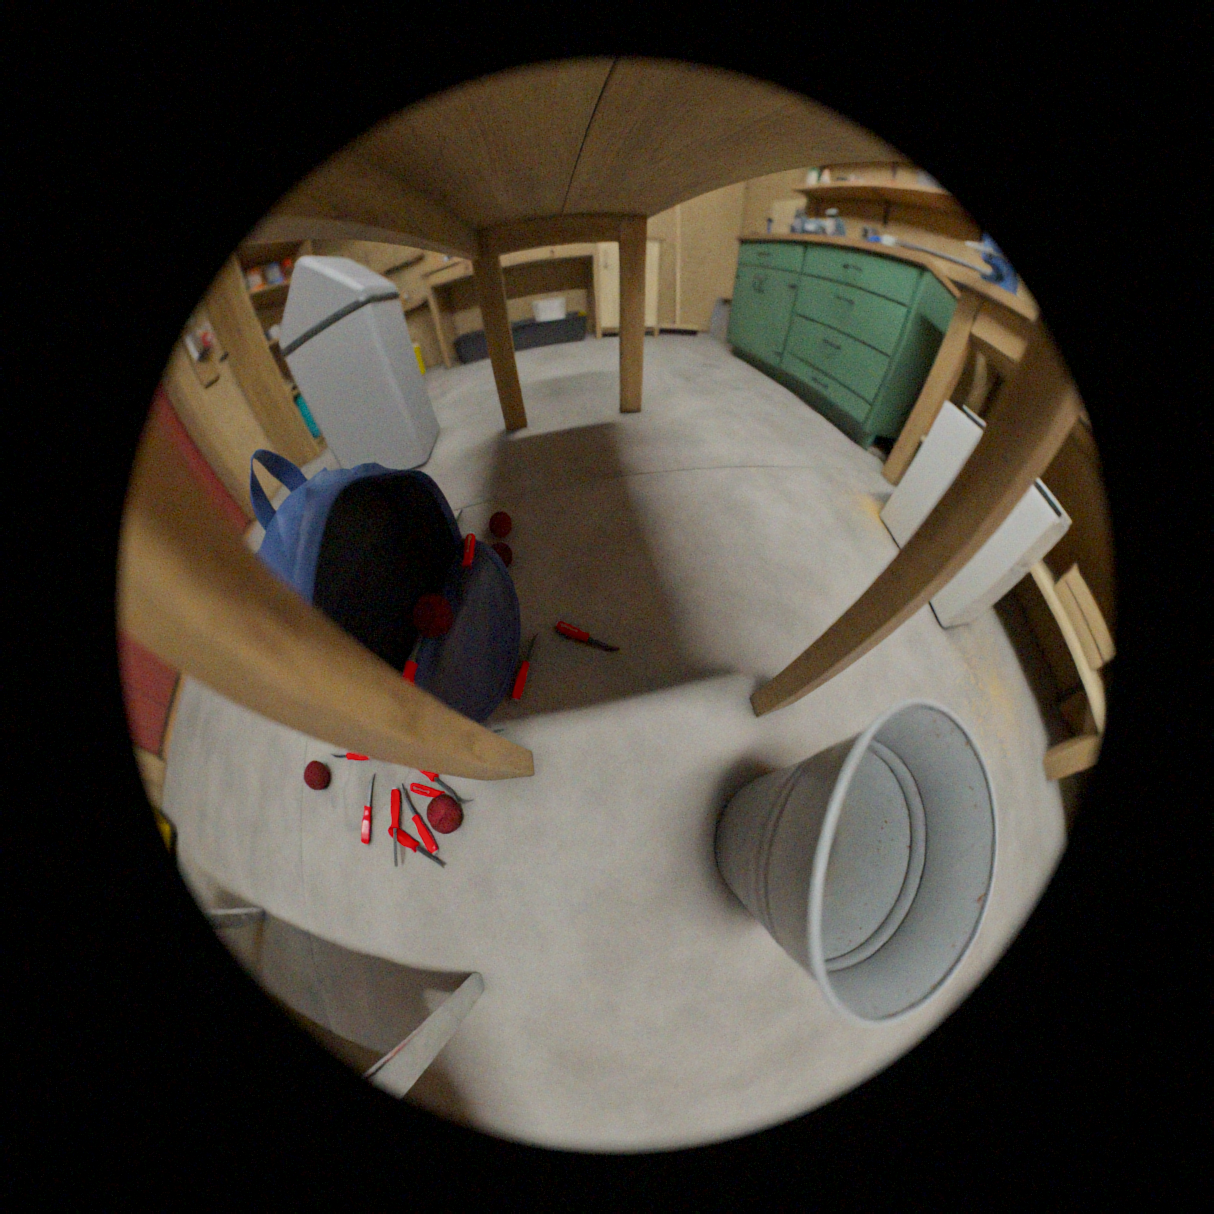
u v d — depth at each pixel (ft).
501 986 0.720
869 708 1.430
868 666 1.583
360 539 1.165
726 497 2.479
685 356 5.435
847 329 2.582
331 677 0.311
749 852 0.743
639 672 1.643
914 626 1.724
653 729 1.471
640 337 2.687
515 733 1.459
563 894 1.030
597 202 1.211
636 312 2.440
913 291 1.319
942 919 0.251
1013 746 0.959
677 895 1.020
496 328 2.273
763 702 1.386
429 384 5.455
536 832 1.192
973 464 0.286
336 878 0.858
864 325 2.276
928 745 0.579
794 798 0.650
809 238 2.164
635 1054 0.512
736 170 0.535
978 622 1.693
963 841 0.357
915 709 0.547
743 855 0.783
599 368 4.730
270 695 0.229
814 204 2.388
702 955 0.834
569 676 1.634
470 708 1.289
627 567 2.046
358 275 1.240
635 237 1.750
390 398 2.214
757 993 0.662
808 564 2.063
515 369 2.705
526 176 0.655
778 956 0.766
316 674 0.280
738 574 2.007
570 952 0.864
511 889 1.026
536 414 3.543
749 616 1.822
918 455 1.733
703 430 3.210
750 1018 0.577
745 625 1.787
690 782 1.318
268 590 0.208
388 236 0.456
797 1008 0.550
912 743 0.632
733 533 2.229
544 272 5.582
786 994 0.622
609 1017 0.655
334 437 2.153
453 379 5.318
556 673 1.644
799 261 2.662
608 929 0.936
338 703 0.314
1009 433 0.180
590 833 1.197
